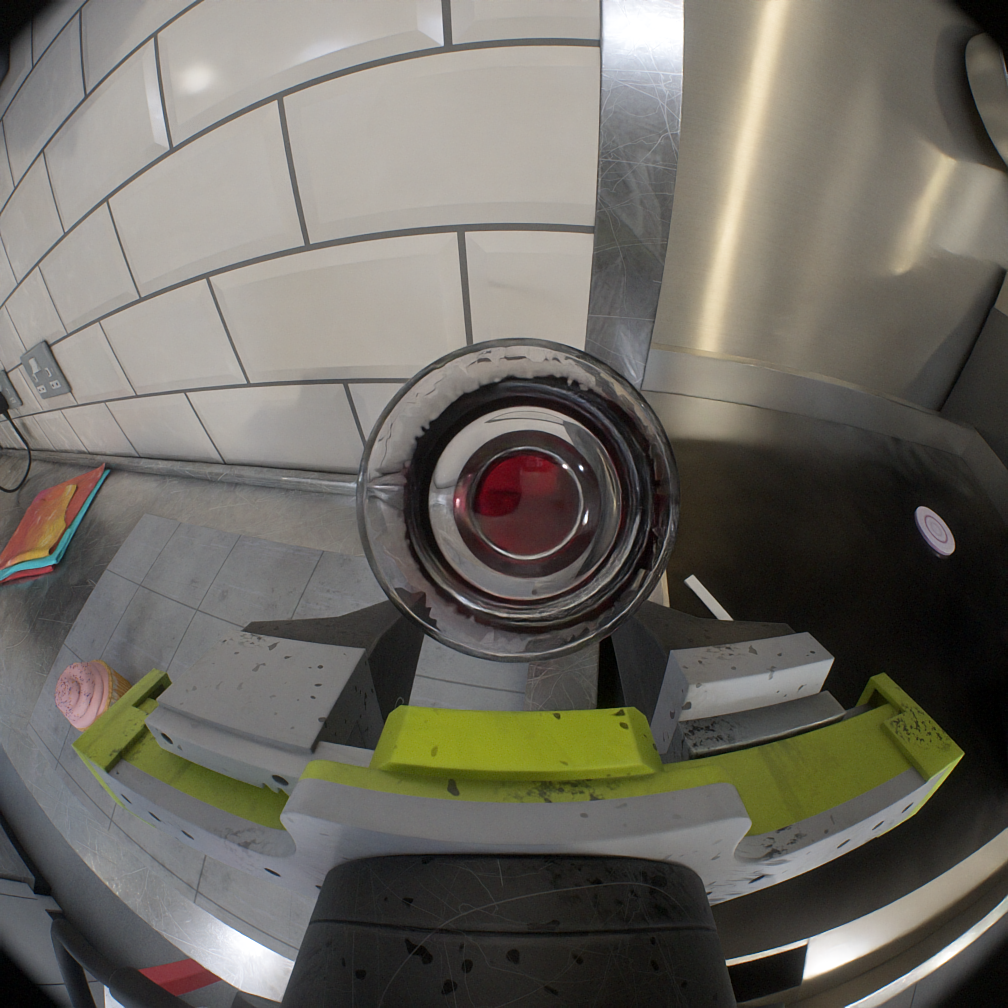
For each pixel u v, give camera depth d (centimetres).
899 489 27.6
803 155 22.4
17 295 19.0
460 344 23.3
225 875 12.3
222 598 26.3
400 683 9.4
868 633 18.5
